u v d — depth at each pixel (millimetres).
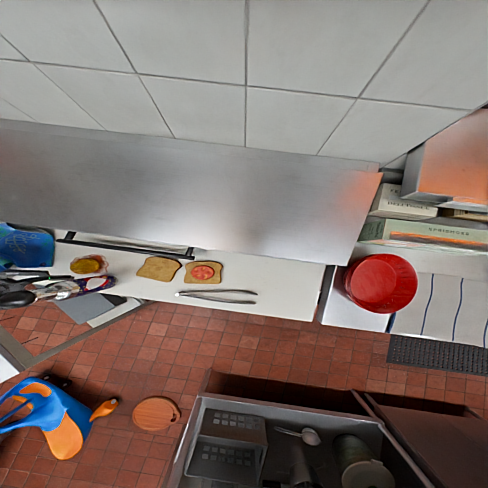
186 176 386
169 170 386
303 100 282
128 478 1097
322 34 198
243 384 1204
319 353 1245
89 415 1045
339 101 275
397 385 1207
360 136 342
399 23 181
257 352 1245
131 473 1102
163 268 454
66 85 312
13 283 309
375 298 435
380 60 215
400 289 427
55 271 463
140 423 1133
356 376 1217
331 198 380
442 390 1203
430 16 174
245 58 233
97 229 401
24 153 394
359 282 443
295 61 228
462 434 935
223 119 344
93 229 402
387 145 356
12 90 340
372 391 1200
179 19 201
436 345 1254
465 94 241
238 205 387
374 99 265
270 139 384
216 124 360
